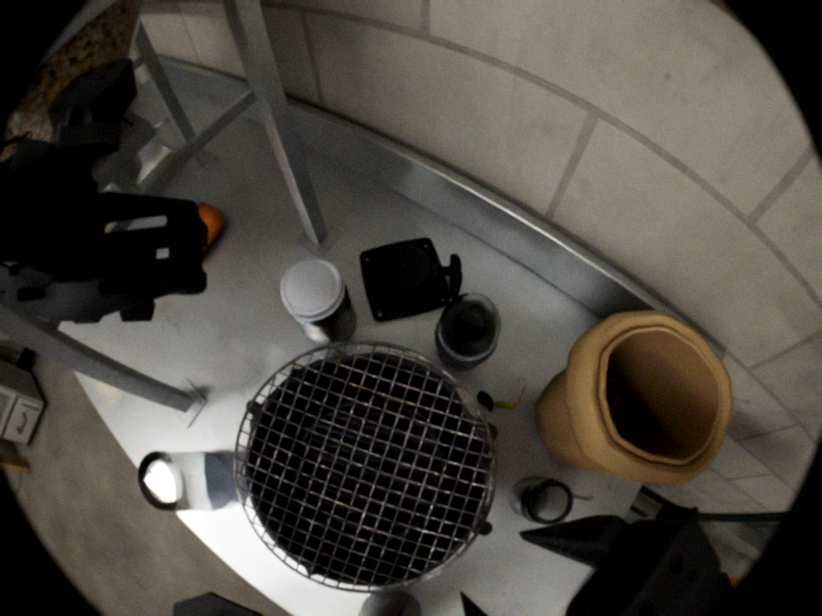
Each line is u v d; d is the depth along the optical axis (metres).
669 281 0.435
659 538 0.082
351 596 0.420
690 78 0.225
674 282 0.429
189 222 0.167
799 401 0.353
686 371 0.359
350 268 0.603
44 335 0.234
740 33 0.152
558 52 0.300
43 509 1.127
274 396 0.405
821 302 0.243
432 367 0.544
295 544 0.354
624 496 0.460
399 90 0.478
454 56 0.380
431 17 0.346
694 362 0.339
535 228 0.511
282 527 0.364
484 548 0.446
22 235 0.080
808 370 0.309
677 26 0.194
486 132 0.453
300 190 0.491
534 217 0.516
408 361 0.418
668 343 0.354
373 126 0.577
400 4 0.349
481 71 0.377
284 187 0.667
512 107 0.396
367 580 0.331
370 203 0.648
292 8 0.430
